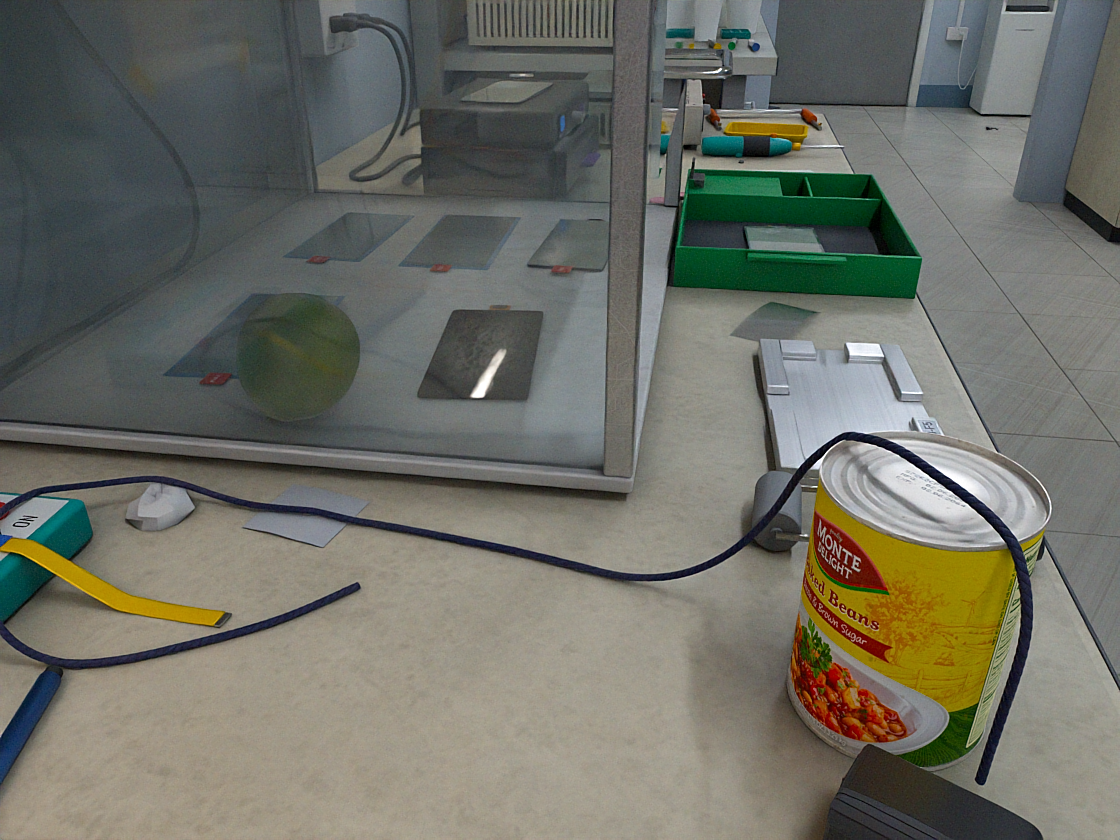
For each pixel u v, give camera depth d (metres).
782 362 0.623
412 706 0.366
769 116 1.499
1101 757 0.341
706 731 0.354
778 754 0.344
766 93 3.914
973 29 5.762
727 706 0.365
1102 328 2.704
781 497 0.380
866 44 5.905
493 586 0.433
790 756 0.343
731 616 0.413
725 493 0.502
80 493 0.507
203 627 0.409
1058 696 0.368
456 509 0.490
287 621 0.412
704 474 0.520
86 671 0.385
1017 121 5.558
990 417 2.221
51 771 0.339
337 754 0.345
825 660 0.336
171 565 0.449
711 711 0.363
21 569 0.415
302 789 0.331
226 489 0.510
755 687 0.374
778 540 0.451
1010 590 0.301
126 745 0.350
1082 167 3.700
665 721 0.358
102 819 0.321
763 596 0.425
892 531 0.295
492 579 0.437
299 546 0.462
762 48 1.654
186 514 0.483
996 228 3.603
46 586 0.435
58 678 0.374
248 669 0.385
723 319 0.725
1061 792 0.328
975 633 0.305
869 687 0.324
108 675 0.383
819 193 1.011
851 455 0.342
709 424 0.572
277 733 0.354
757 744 0.348
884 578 0.303
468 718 0.360
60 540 0.440
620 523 0.478
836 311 0.738
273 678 0.381
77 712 0.365
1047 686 0.373
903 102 6.030
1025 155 3.910
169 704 0.368
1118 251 3.339
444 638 0.401
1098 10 3.569
